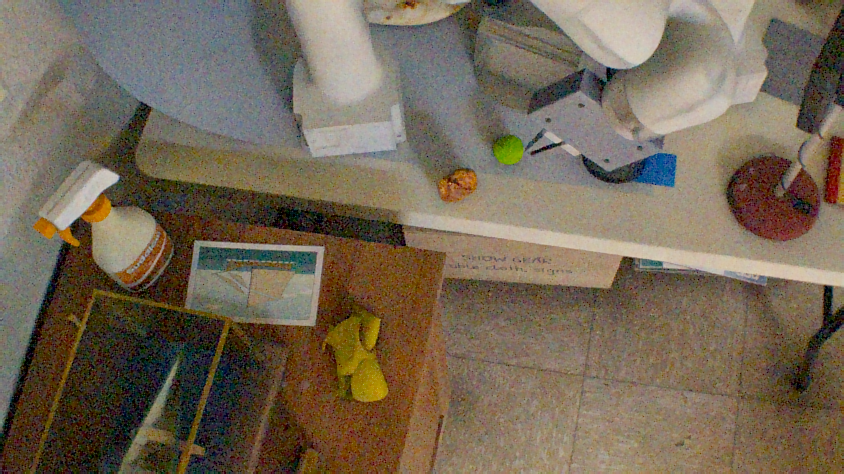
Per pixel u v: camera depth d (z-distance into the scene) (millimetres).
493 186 1141
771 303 1818
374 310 1033
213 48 1217
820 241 1080
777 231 1072
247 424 967
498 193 1137
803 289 1824
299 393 1000
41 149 1020
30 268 1037
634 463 1710
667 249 1093
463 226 1144
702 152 1140
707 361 1780
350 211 1166
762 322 1803
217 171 1177
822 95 785
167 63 1169
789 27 1207
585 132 927
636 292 1850
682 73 796
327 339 1012
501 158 1127
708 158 1136
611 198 1123
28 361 1060
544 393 1780
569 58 1125
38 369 1031
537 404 1772
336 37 993
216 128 1186
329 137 1129
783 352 1774
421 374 1001
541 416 1762
